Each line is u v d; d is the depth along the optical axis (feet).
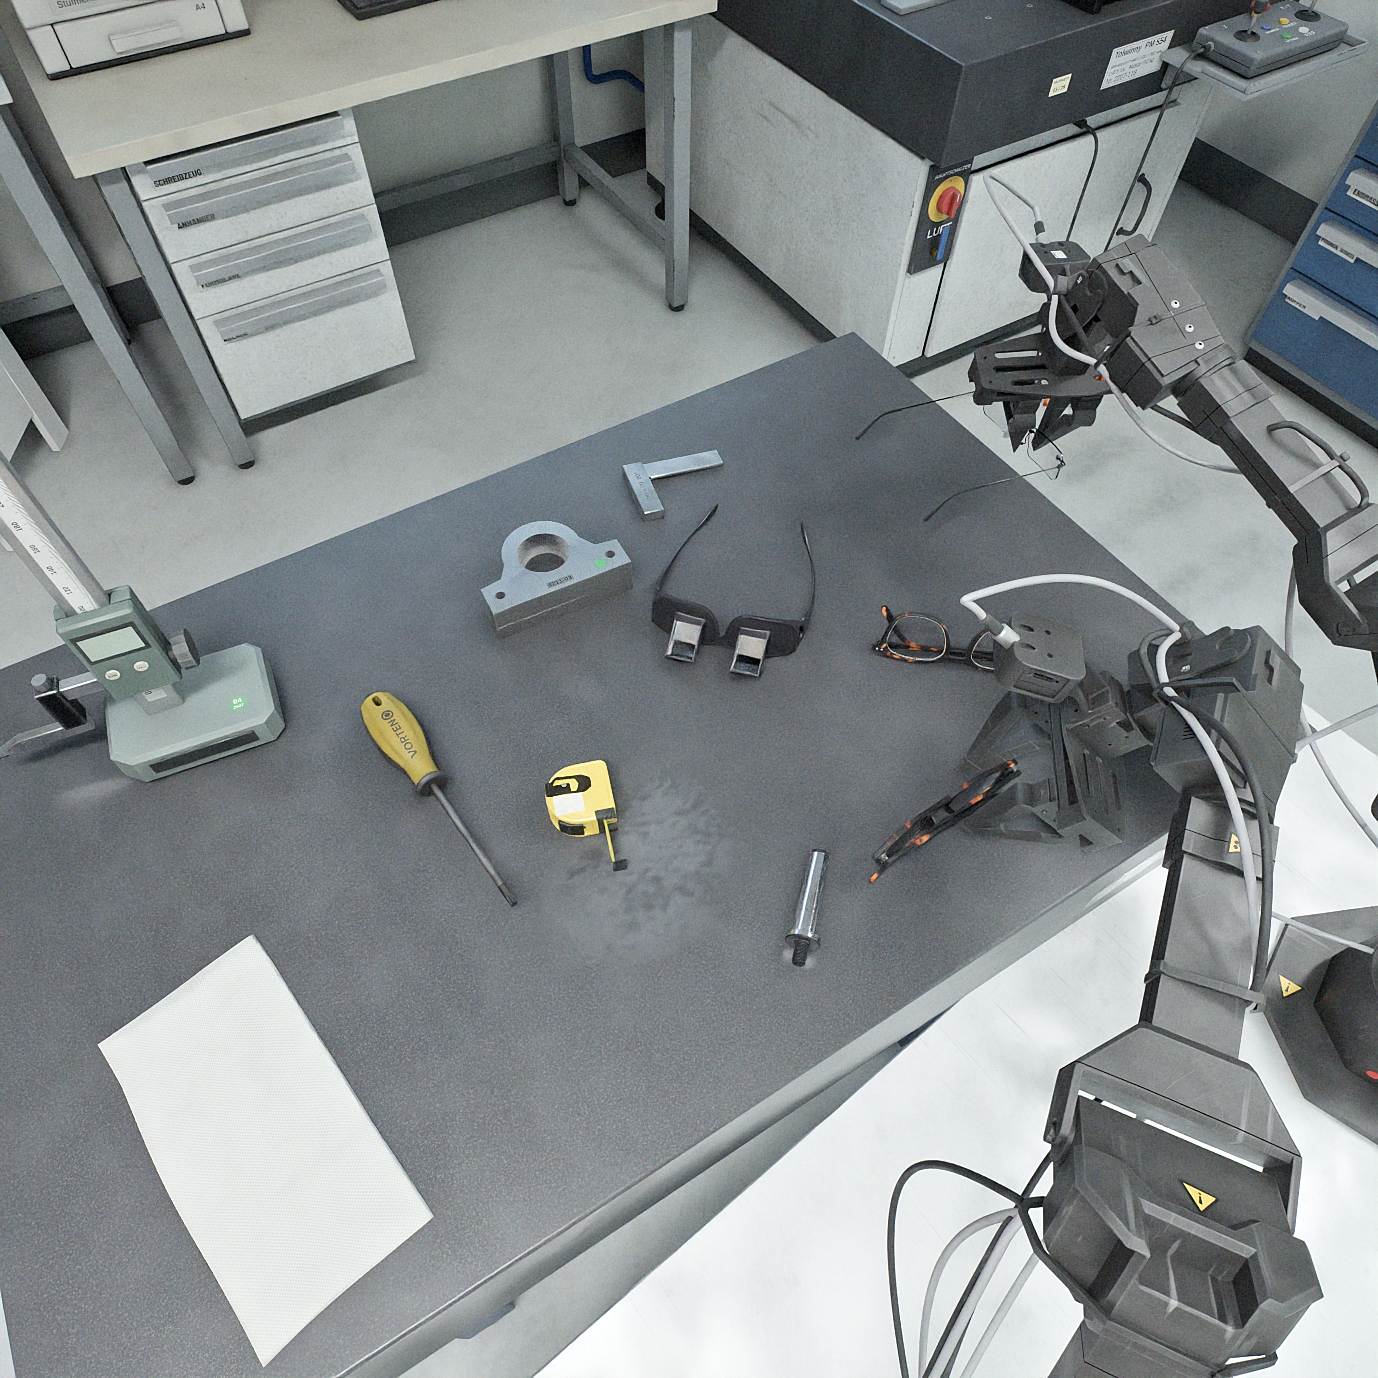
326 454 7.446
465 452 7.454
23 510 1.927
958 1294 2.317
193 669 2.582
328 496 7.187
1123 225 7.594
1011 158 8.658
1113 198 7.283
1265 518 7.032
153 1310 1.858
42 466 7.379
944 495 3.102
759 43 6.803
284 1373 1.801
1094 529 6.975
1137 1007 2.702
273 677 2.682
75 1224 1.941
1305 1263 1.279
